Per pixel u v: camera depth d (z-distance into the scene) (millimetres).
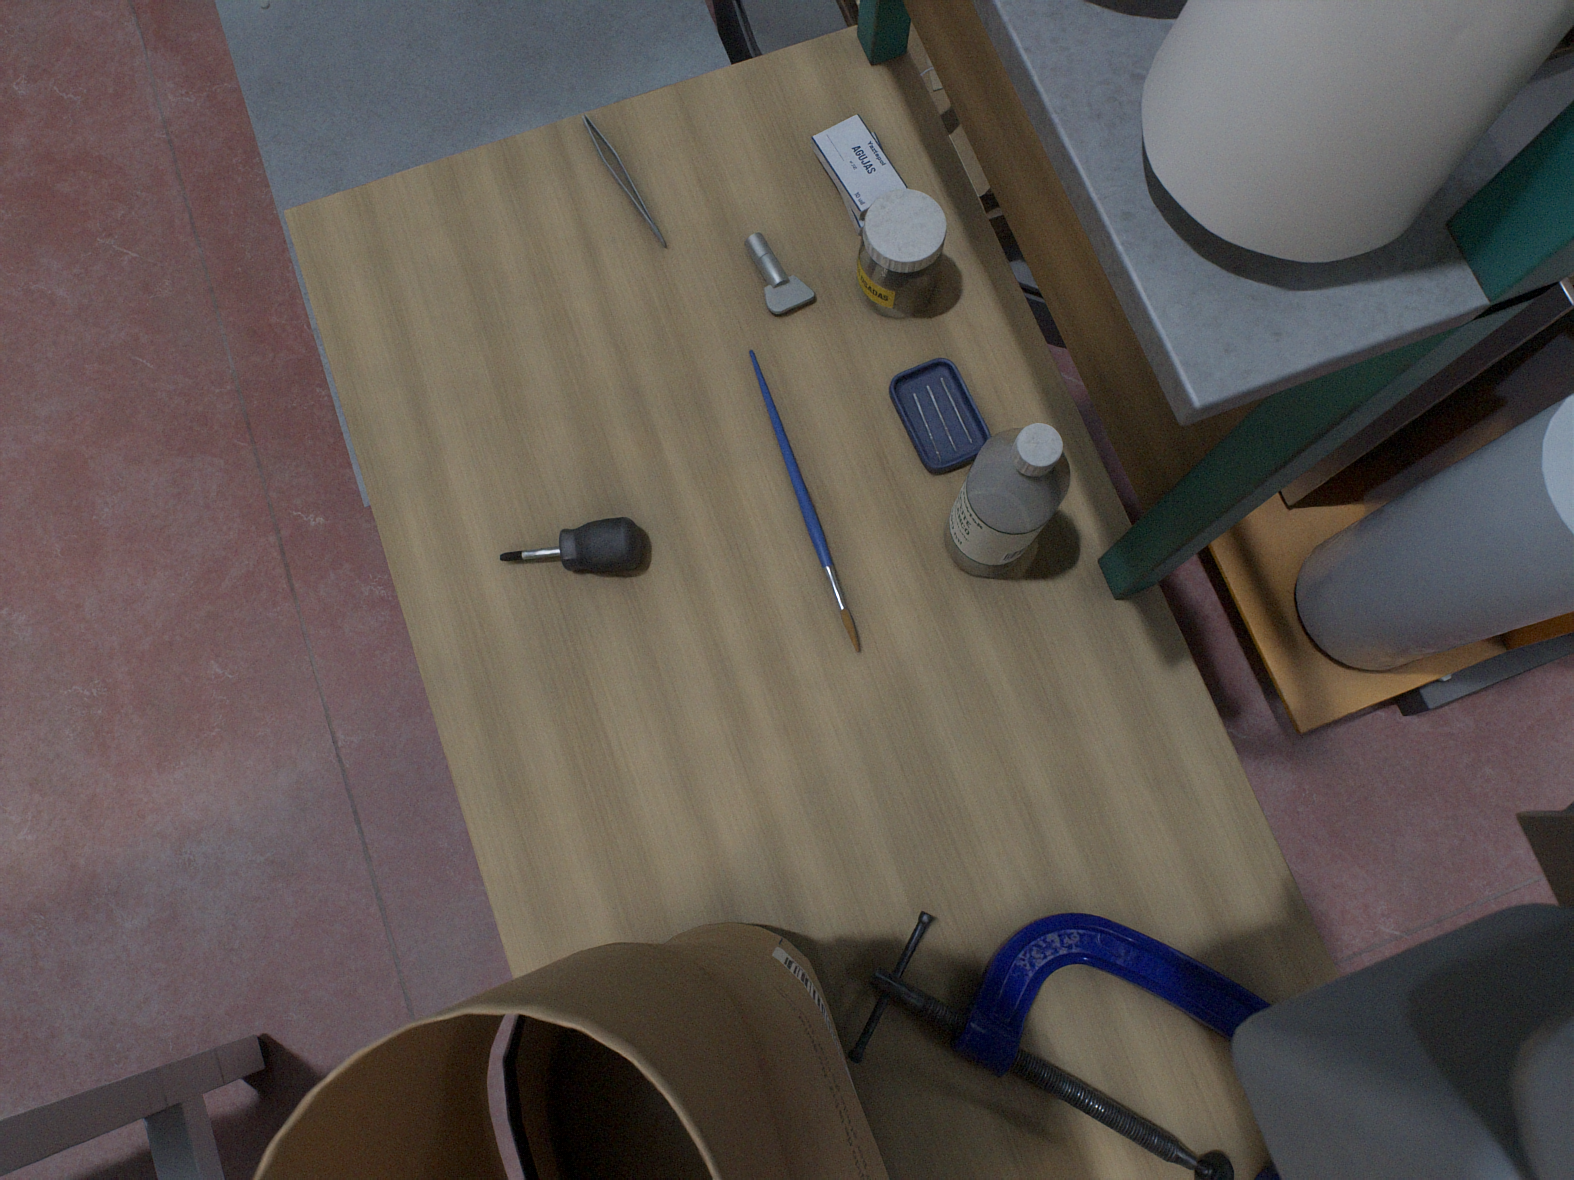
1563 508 952
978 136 706
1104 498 732
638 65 1737
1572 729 1563
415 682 1567
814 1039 409
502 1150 1427
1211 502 542
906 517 727
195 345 1684
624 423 741
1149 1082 648
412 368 750
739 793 685
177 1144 1221
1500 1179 123
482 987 1473
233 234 1728
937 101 1489
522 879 673
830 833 680
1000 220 1513
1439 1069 144
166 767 1536
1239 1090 648
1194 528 570
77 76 1793
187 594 1594
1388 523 1220
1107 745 694
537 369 750
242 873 1504
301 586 1598
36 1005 1463
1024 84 354
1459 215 330
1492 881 1514
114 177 1750
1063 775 689
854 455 737
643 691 700
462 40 1772
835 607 713
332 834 1517
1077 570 720
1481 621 1142
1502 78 253
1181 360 326
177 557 1607
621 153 789
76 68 1796
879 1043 652
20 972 1473
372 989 1471
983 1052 626
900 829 681
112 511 1622
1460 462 1126
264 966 1477
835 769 689
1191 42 292
